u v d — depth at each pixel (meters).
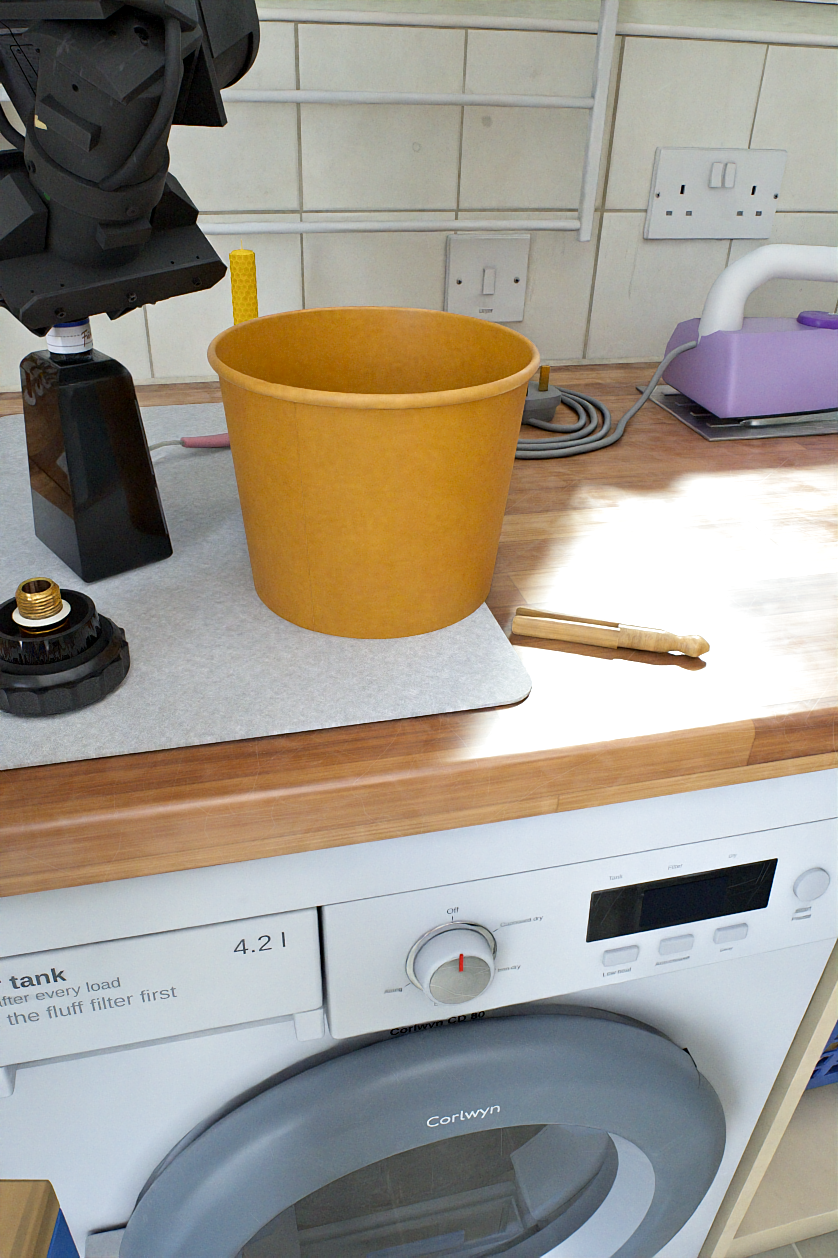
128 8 0.367
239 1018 0.513
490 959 0.515
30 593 0.455
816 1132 1.059
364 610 0.505
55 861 0.403
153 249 0.466
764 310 1.020
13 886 0.405
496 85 0.836
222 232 0.816
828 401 0.846
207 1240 0.574
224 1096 0.582
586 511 0.676
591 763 0.450
